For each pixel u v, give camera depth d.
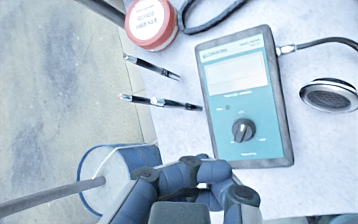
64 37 1.710
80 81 1.606
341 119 0.285
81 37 1.631
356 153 0.277
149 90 0.410
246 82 0.282
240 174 0.332
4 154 1.926
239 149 0.295
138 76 1.394
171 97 0.390
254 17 0.339
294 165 0.303
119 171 0.996
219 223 0.341
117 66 1.471
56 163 1.657
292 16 0.317
